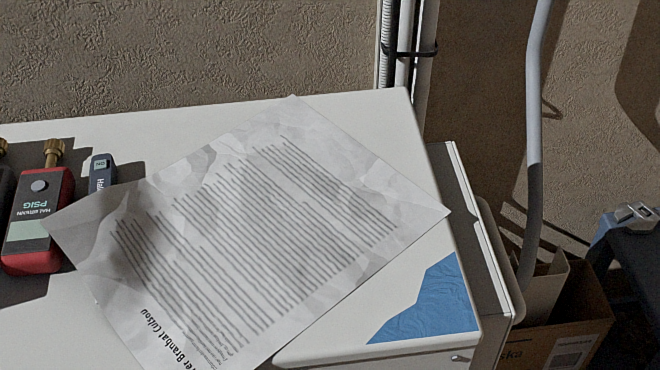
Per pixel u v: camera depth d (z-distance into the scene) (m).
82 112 0.950
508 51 0.966
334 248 0.559
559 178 1.202
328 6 0.871
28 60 0.874
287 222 0.578
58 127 0.663
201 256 0.556
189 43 0.886
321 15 0.880
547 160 1.160
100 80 0.912
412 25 0.869
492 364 0.609
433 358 0.533
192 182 0.611
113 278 0.527
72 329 0.513
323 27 0.894
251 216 0.583
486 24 0.925
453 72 0.983
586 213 1.294
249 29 0.882
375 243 0.563
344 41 0.916
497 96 1.030
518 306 0.614
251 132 0.654
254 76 0.941
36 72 0.889
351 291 0.531
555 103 1.058
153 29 0.863
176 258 0.555
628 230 1.196
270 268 0.547
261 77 0.944
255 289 0.534
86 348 0.502
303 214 0.584
